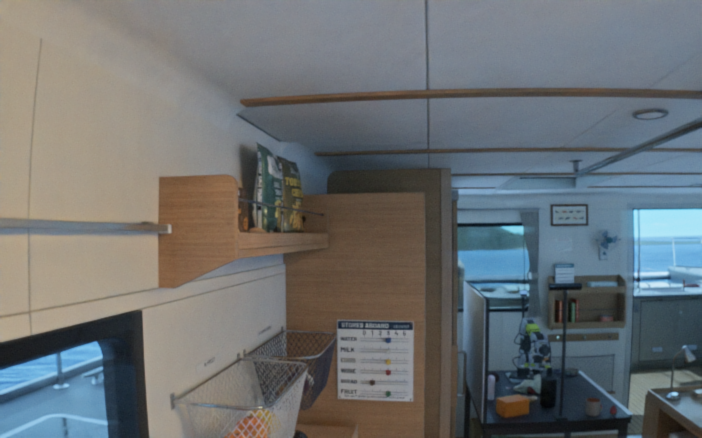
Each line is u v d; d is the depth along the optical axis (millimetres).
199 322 1002
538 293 3649
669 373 5172
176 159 915
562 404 2324
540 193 3639
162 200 847
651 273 9265
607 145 1606
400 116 1255
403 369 1559
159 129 851
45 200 569
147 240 813
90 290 656
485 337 2355
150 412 794
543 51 774
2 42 483
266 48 777
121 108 733
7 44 491
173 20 652
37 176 554
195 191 838
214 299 1080
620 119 1224
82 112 638
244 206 1036
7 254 503
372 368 1574
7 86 497
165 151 874
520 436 3436
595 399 2372
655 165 2052
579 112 1171
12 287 509
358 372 1581
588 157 1878
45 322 561
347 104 1137
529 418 2362
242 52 791
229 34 713
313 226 1601
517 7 618
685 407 1885
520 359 3038
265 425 1011
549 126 1341
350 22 681
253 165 1342
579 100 1062
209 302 1053
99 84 674
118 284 725
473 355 2748
